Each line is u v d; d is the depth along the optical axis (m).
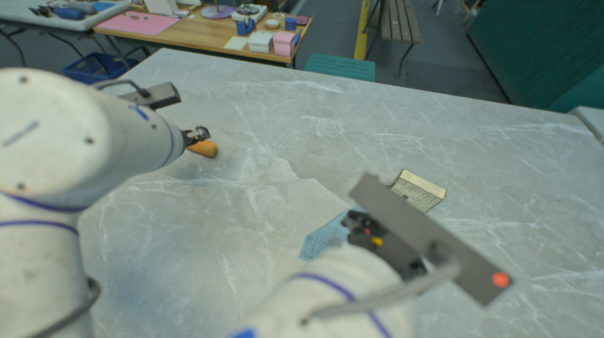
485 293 0.135
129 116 0.198
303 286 0.122
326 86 0.849
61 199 0.192
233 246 0.457
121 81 0.281
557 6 1.777
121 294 0.396
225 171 0.576
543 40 1.840
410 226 0.159
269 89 0.819
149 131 0.227
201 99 0.763
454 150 0.662
